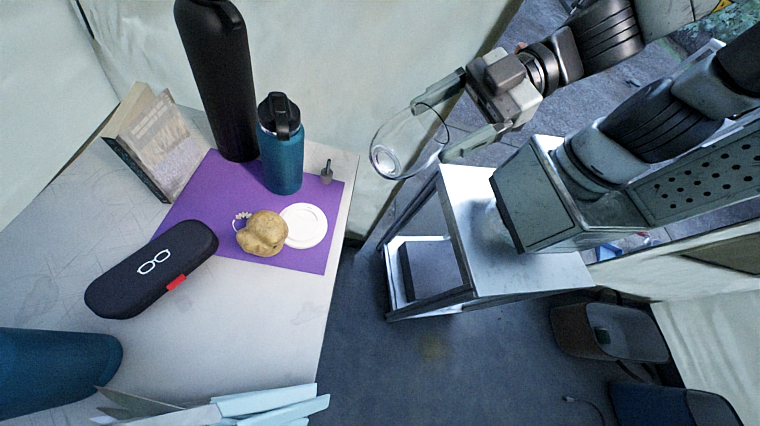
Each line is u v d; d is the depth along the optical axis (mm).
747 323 1272
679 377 1458
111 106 661
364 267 1377
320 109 630
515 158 651
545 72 291
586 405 1334
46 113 499
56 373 234
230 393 337
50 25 459
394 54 492
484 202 778
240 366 354
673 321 1536
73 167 423
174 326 356
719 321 1362
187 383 331
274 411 315
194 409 288
